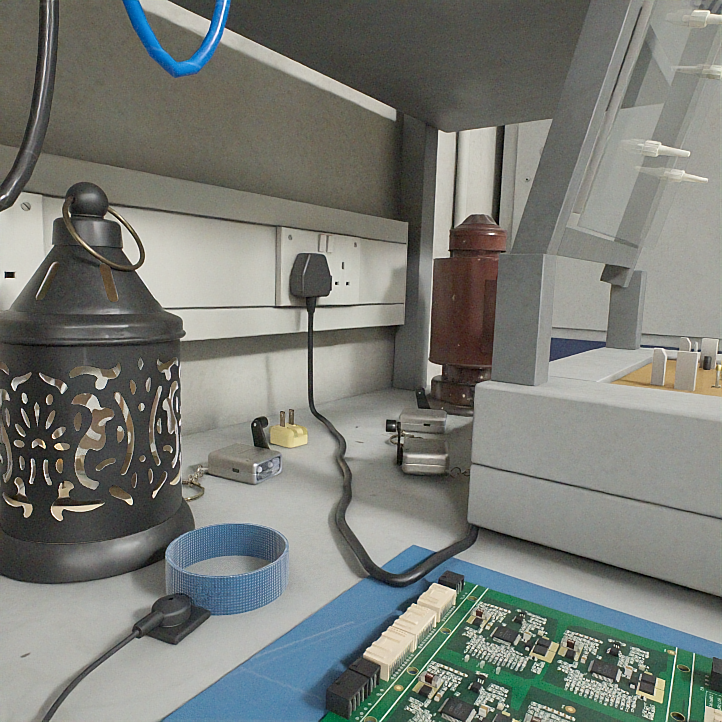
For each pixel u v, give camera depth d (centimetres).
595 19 35.3
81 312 31.3
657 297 102.2
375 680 23.5
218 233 57.4
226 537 34.9
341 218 72.7
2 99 45.2
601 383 38.9
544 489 35.5
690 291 99.1
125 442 32.4
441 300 75.7
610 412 32.8
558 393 34.7
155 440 33.9
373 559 35.2
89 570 31.6
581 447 33.9
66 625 27.7
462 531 39.6
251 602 29.3
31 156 11.4
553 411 34.7
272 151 68.7
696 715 22.6
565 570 34.6
